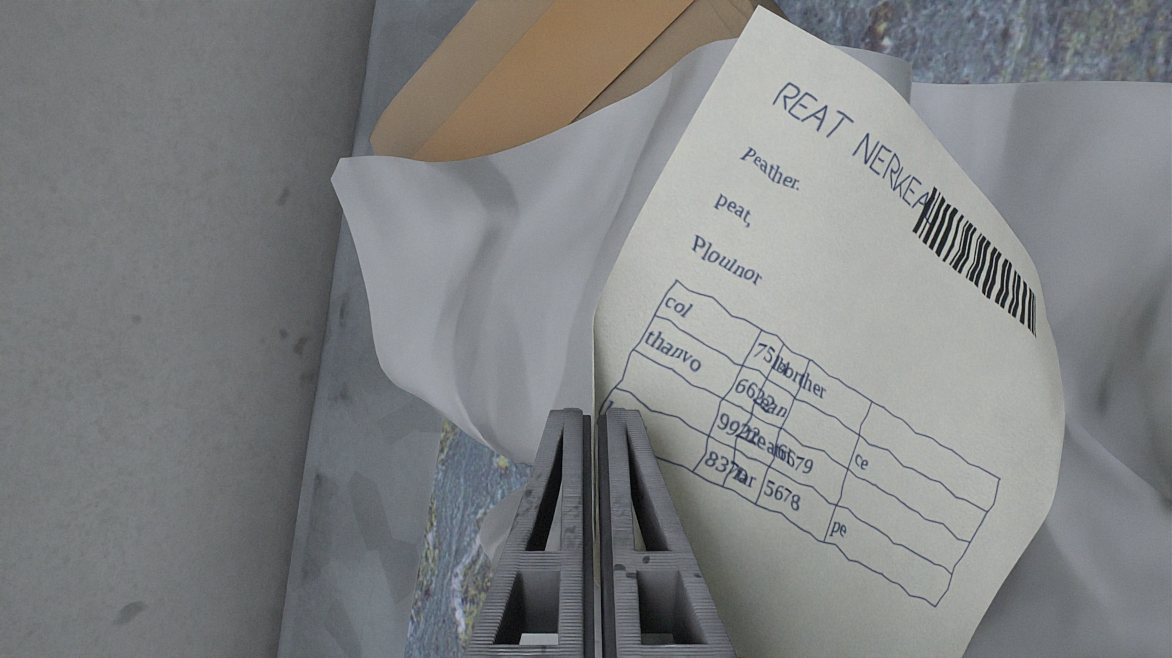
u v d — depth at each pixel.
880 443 0.137
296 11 0.256
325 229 0.284
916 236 0.142
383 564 0.269
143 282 0.236
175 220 0.240
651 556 0.086
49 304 0.216
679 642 0.088
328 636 0.283
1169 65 0.156
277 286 0.273
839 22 0.190
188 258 0.246
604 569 0.085
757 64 0.132
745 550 0.123
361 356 0.274
